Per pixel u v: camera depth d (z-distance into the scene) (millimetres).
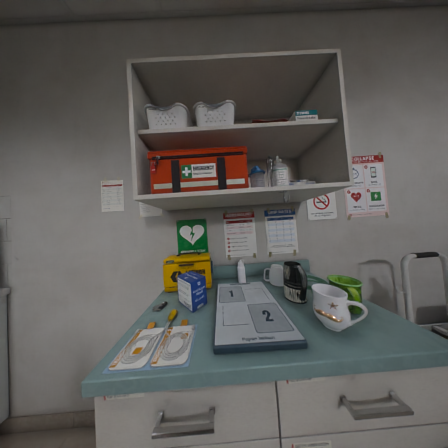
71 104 795
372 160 806
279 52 499
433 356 277
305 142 630
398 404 298
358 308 378
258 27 825
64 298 758
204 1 772
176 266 629
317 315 368
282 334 325
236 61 508
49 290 758
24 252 763
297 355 291
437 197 805
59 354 748
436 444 296
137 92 522
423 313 781
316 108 617
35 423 728
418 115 820
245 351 303
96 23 813
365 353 285
